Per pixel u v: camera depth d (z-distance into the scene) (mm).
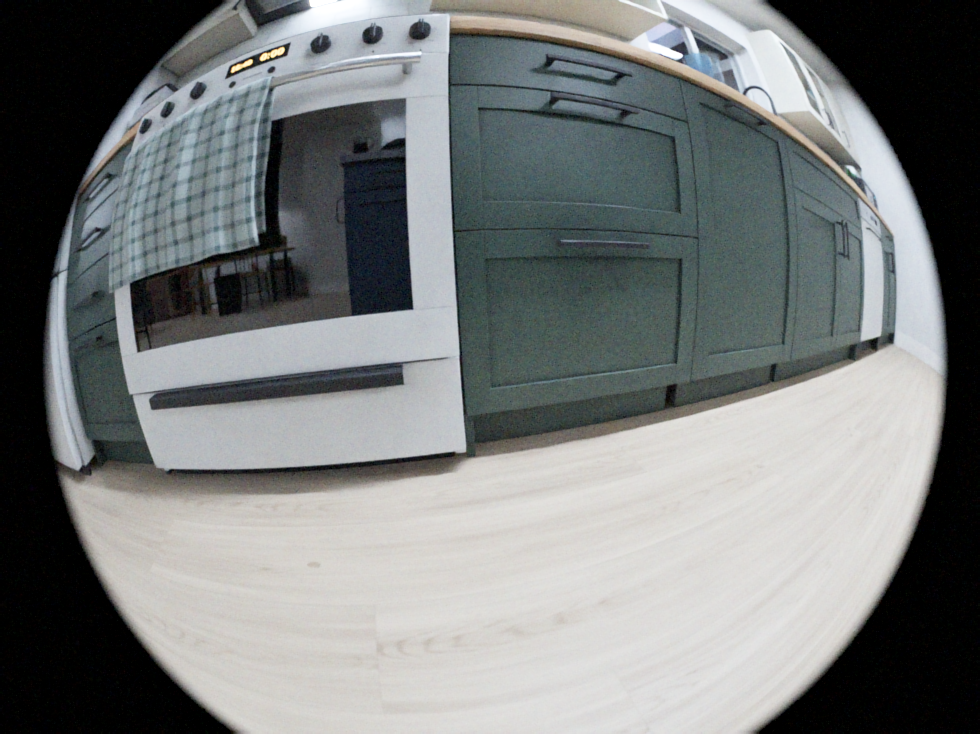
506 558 492
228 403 570
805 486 515
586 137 629
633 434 823
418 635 356
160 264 411
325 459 645
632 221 692
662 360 810
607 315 745
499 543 524
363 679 278
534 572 462
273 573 422
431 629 367
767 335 890
